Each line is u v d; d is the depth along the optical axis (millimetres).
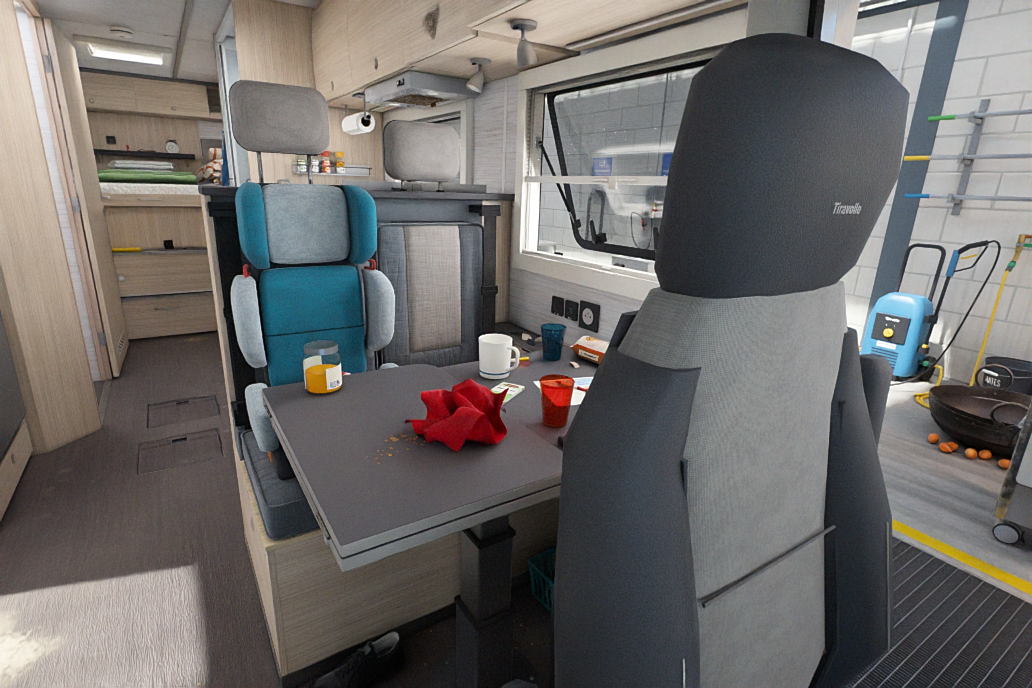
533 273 1799
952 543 1868
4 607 1460
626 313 501
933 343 3648
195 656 1330
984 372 3203
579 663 456
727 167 390
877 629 617
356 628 1314
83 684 1248
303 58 2495
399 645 1307
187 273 3922
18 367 2144
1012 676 1357
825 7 753
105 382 3049
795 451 544
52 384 2265
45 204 2173
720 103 392
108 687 1243
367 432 910
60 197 2781
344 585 1263
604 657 430
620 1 1029
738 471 492
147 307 3825
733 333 451
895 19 3592
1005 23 3142
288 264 1352
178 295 3908
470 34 1298
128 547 1711
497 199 1784
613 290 1436
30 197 2116
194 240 4071
